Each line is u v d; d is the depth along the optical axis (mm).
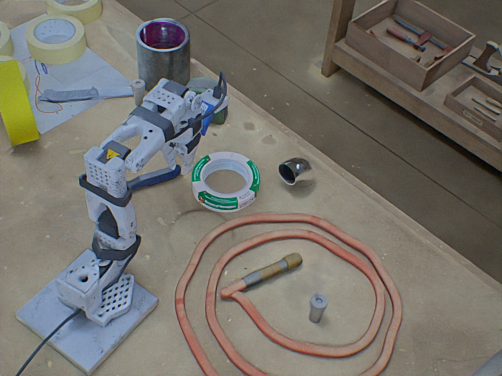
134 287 1034
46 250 1085
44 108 1289
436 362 1008
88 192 918
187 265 1086
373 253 1109
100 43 1425
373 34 2613
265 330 1007
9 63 1156
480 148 2351
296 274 1090
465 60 2582
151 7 2948
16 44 1402
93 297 960
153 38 1334
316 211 1176
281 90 2661
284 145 1272
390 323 1032
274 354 997
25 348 975
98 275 962
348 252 1107
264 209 1171
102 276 981
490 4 3148
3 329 992
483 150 2346
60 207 1142
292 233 1125
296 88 2675
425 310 1064
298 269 1096
